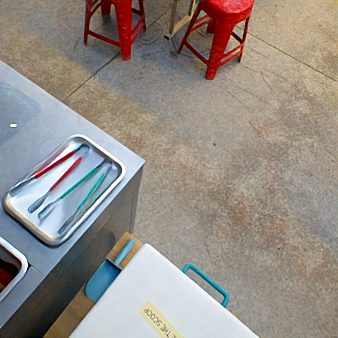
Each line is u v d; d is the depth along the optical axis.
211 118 2.050
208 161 1.900
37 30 2.214
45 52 2.135
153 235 1.656
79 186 0.830
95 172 0.853
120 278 0.768
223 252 1.659
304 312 1.576
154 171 1.826
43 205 0.796
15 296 0.702
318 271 1.676
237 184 1.851
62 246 0.760
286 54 2.400
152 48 2.271
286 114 2.136
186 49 2.307
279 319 1.547
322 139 2.074
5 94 0.936
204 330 0.739
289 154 1.991
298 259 1.691
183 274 0.792
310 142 2.052
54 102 0.944
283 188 1.875
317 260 1.702
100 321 0.722
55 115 0.924
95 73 2.115
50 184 0.823
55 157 0.856
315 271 1.674
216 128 2.018
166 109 2.041
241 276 1.615
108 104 2.004
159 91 2.102
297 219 1.795
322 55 2.436
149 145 1.902
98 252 1.085
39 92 0.954
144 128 1.954
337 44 2.509
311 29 2.558
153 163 1.849
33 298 0.756
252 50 2.380
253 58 2.343
